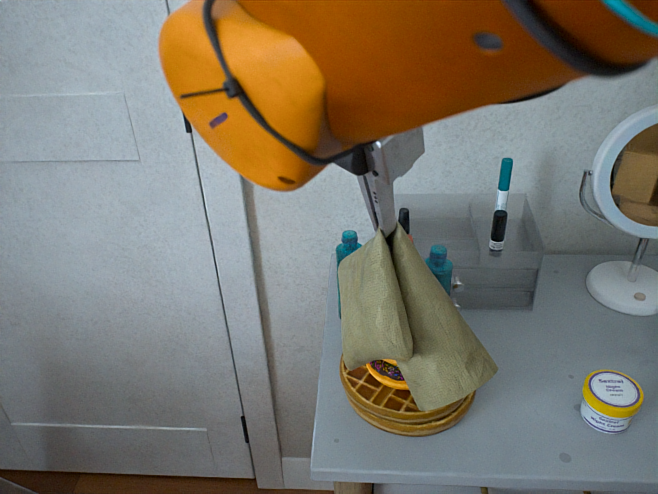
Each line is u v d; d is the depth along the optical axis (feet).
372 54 0.616
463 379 2.103
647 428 2.504
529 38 0.485
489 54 0.527
